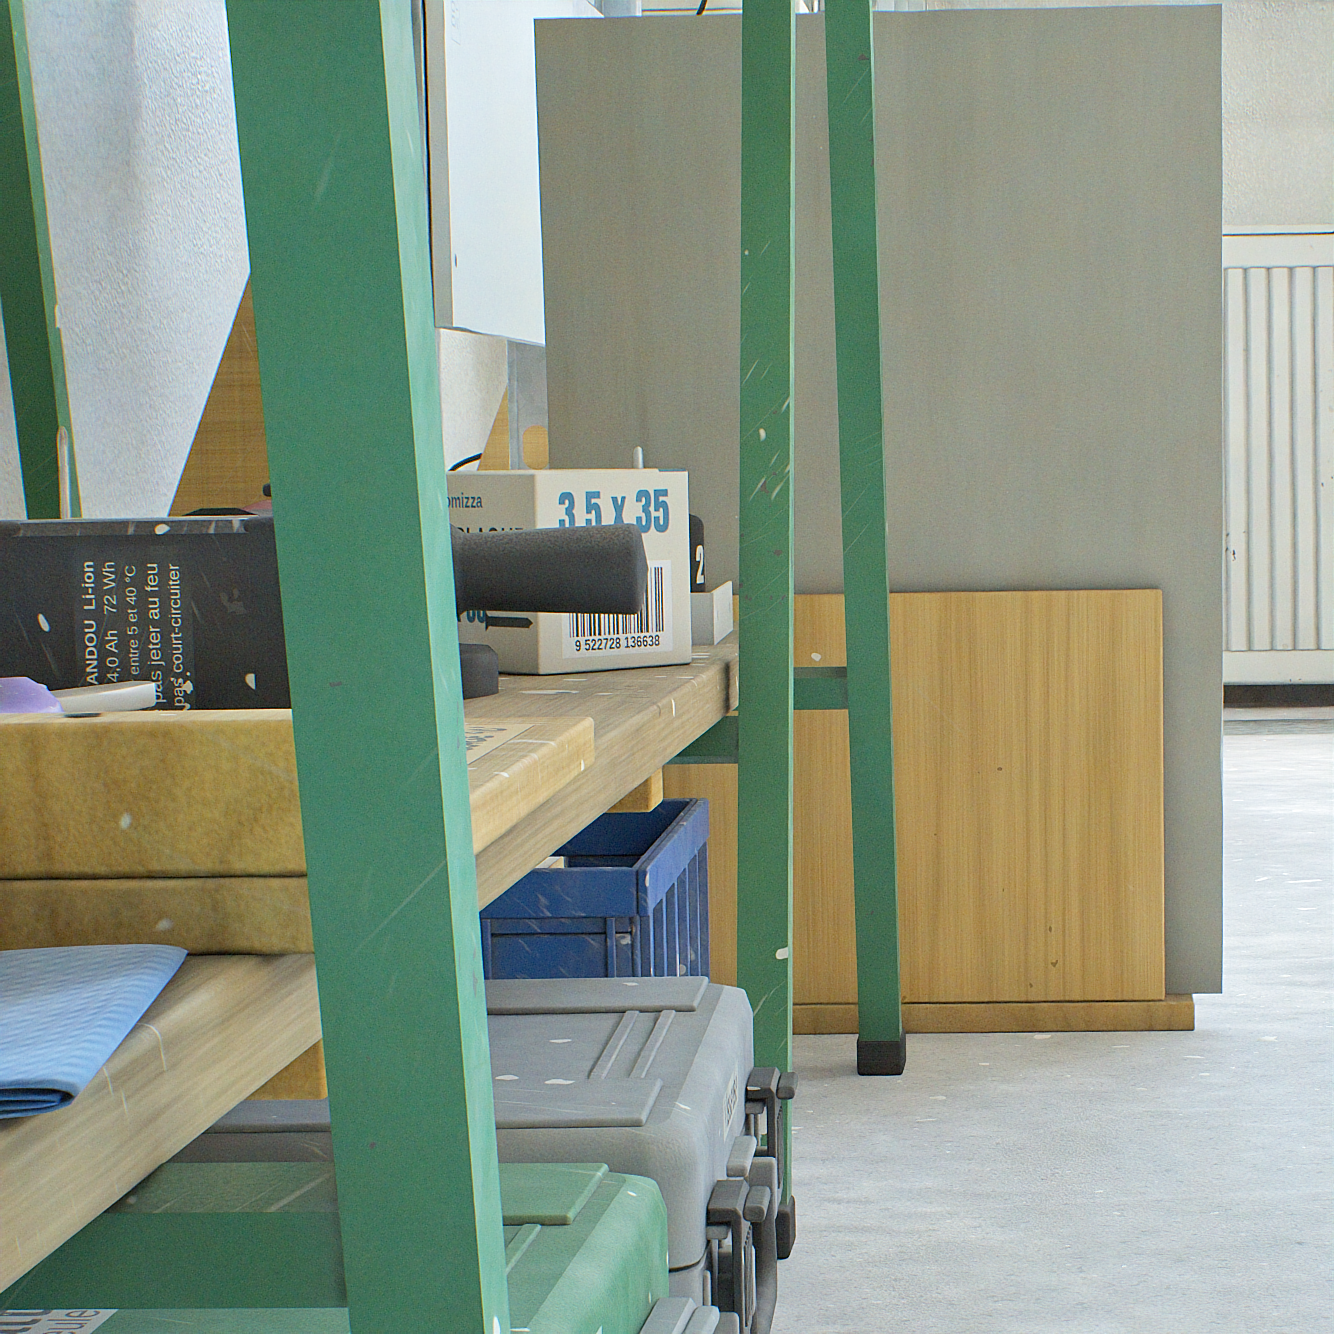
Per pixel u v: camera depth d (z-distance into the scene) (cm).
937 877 222.6
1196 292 217.6
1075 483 220.0
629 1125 123.7
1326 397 483.0
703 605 180.7
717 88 216.3
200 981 68.7
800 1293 156.0
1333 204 489.0
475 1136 61.8
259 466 227.9
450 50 226.5
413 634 57.8
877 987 207.6
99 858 71.9
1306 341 483.3
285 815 71.7
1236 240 483.9
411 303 56.5
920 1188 177.5
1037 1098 201.2
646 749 136.1
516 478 158.2
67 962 67.0
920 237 217.6
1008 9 214.8
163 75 269.6
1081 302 217.9
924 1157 185.2
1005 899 222.6
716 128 216.8
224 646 114.9
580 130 217.1
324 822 59.1
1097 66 215.3
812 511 221.0
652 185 217.6
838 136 189.5
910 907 222.9
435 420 58.5
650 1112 126.3
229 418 227.7
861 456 195.9
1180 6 214.4
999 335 218.5
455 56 228.4
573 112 216.9
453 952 59.9
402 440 56.6
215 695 115.1
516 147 253.2
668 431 220.3
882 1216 171.2
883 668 200.4
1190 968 225.5
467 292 232.1
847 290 192.5
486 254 239.8
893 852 204.5
